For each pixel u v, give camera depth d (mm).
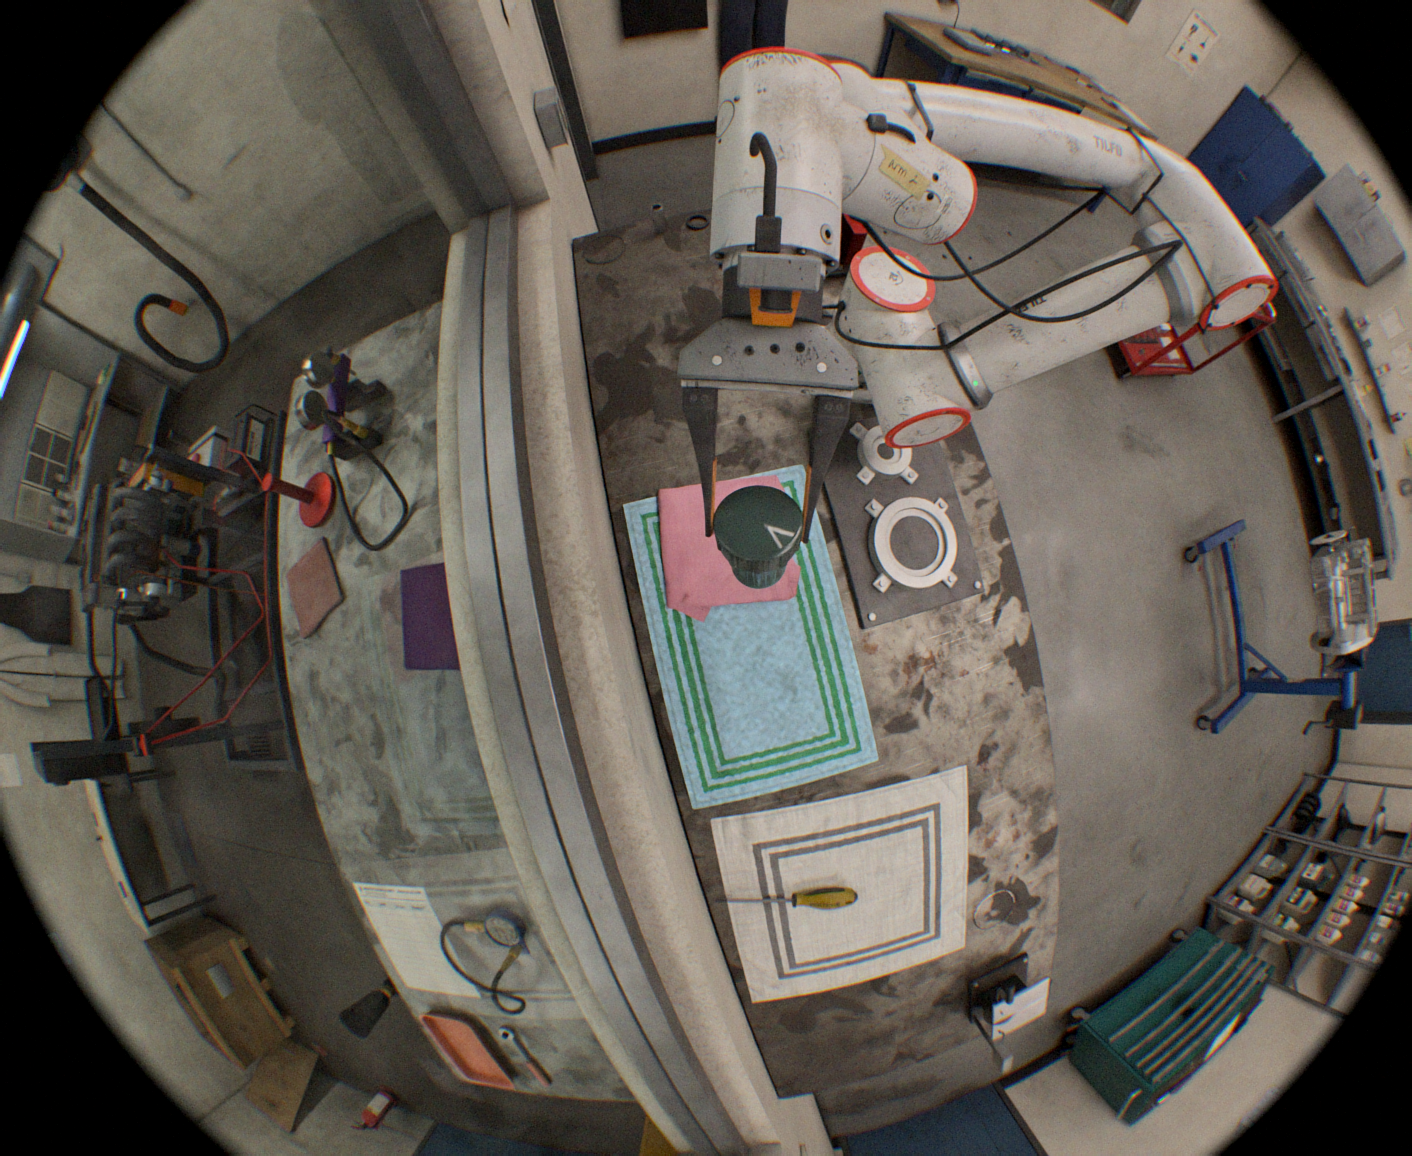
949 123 228
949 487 665
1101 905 1303
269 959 1153
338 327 1774
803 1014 536
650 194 1858
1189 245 205
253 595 1543
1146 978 1005
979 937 555
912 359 463
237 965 927
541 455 529
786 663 633
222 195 858
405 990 518
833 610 644
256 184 978
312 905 1286
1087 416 1673
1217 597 1535
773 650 636
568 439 531
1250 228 1191
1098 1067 718
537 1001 535
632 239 758
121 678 1226
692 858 600
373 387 677
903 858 586
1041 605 1540
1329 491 1329
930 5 1002
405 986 521
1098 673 1493
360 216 1644
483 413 491
